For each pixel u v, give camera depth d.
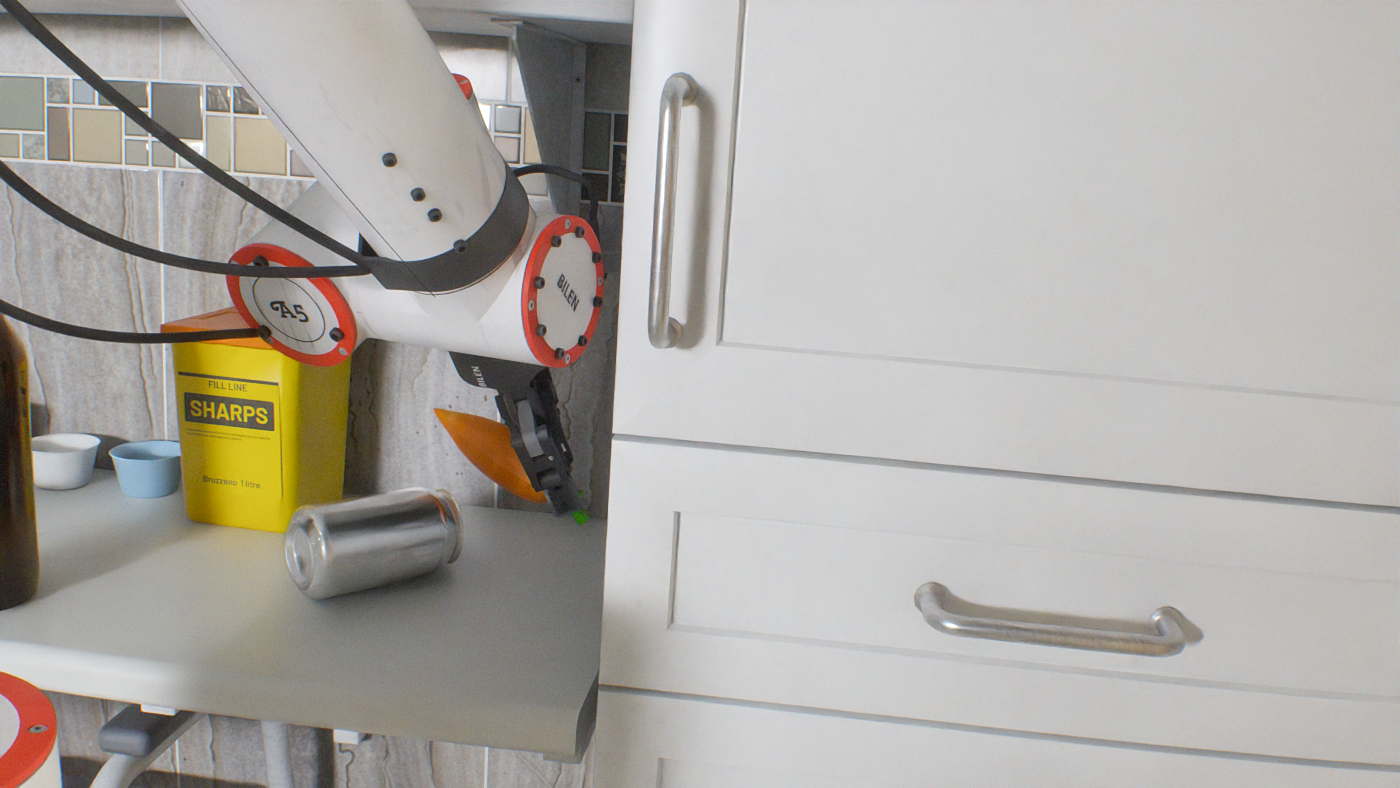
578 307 0.650
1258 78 0.620
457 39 1.003
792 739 0.709
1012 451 0.663
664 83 0.641
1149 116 0.628
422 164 0.530
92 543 0.930
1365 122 0.619
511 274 0.604
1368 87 0.615
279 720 0.740
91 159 1.052
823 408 0.668
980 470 0.675
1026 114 0.634
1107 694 0.686
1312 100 0.619
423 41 0.513
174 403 1.091
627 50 0.992
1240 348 0.648
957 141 0.640
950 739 0.700
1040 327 0.655
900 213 0.650
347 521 0.847
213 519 0.986
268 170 1.040
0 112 1.052
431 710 0.729
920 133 0.641
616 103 1.002
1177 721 0.685
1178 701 0.683
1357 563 0.658
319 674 0.749
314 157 0.518
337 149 0.509
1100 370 0.657
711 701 0.711
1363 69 0.614
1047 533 0.670
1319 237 0.632
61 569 0.875
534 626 0.841
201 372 0.957
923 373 0.659
